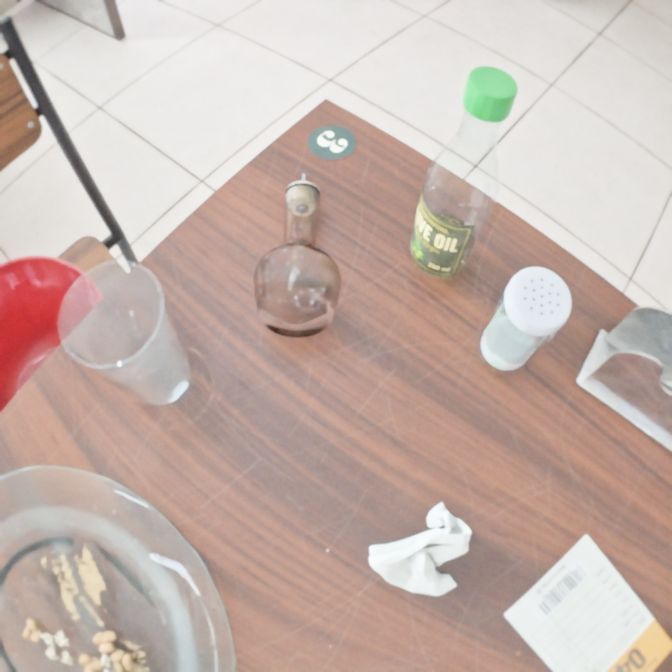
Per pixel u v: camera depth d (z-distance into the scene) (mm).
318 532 357
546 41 1707
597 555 344
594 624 321
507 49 1668
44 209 1376
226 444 381
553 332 334
